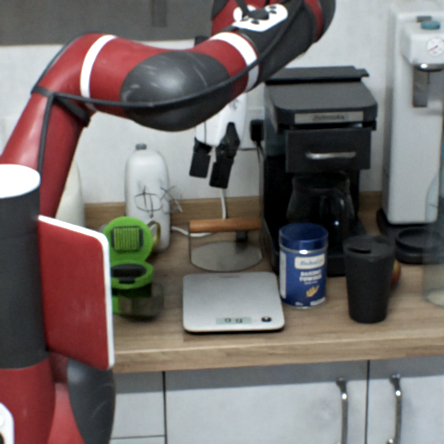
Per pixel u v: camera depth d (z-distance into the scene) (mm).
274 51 1755
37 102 1666
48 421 1465
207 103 1627
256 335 2086
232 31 1735
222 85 1631
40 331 1425
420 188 2429
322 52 2471
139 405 2121
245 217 2562
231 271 2324
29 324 1410
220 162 1999
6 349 1412
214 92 1633
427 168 2415
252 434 2163
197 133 2070
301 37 1824
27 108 1672
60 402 1479
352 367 2134
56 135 1668
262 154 2425
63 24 2402
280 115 2195
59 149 1671
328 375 2135
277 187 2415
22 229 1367
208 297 2182
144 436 2151
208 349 2050
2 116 2456
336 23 2452
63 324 1413
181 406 2130
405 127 2382
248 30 1736
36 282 1402
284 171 2405
